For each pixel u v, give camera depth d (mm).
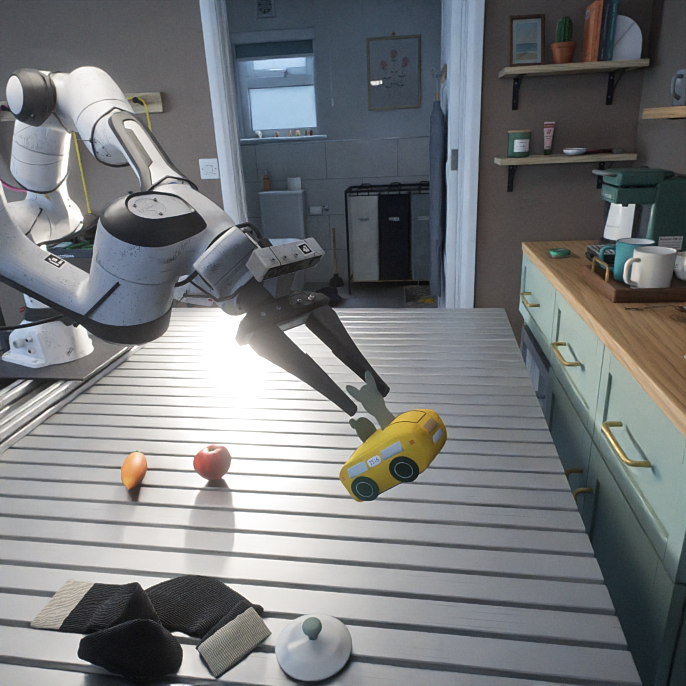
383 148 4637
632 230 1559
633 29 2012
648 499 906
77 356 1412
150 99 2400
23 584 759
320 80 4516
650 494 898
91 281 629
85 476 998
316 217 4904
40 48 2395
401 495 904
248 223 614
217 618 682
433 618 676
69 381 1298
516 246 2458
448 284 2685
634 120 2230
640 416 937
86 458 1055
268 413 1191
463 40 2239
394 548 791
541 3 2127
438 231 2847
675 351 967
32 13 2349
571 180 2336
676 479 808
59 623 689
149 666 606
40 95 1057
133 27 2323
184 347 1590
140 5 2290
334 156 4705
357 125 4604
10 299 2843
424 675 606
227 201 2517
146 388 1340
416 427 552
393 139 4603
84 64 2398
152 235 587
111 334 647
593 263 1366
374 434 587
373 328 1667
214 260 586
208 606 704
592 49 2038
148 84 2396
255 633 657
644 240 1367
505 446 1027
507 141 2312
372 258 4582
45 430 1166
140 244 583
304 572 756
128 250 585
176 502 915
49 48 2391
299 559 786
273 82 4725
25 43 2395
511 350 1456
